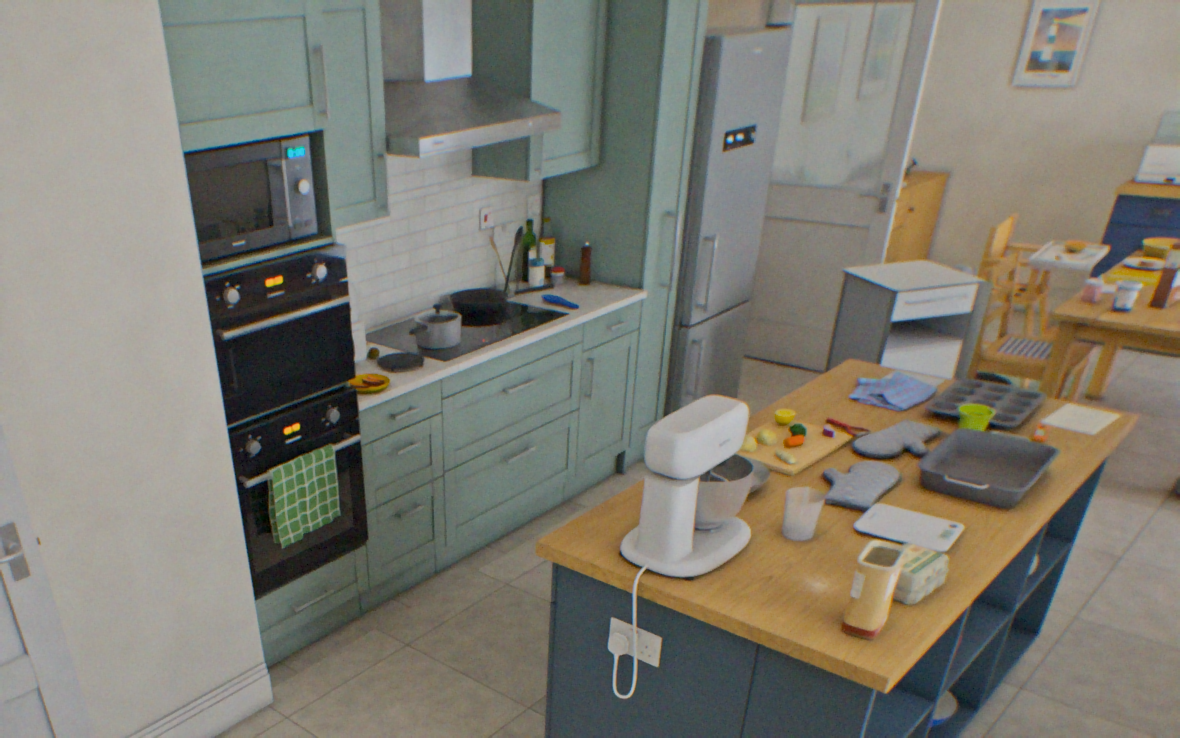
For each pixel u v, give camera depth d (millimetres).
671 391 4859
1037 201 6490
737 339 5014
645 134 4053
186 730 3221
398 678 3556
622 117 4092
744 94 4222
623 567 2341
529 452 4153
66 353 2459
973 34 6344
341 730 3322
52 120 2228
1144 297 4459
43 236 2311
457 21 3498
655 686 2435
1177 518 4269
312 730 3330
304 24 2703
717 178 4318
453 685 3505
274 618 3493
